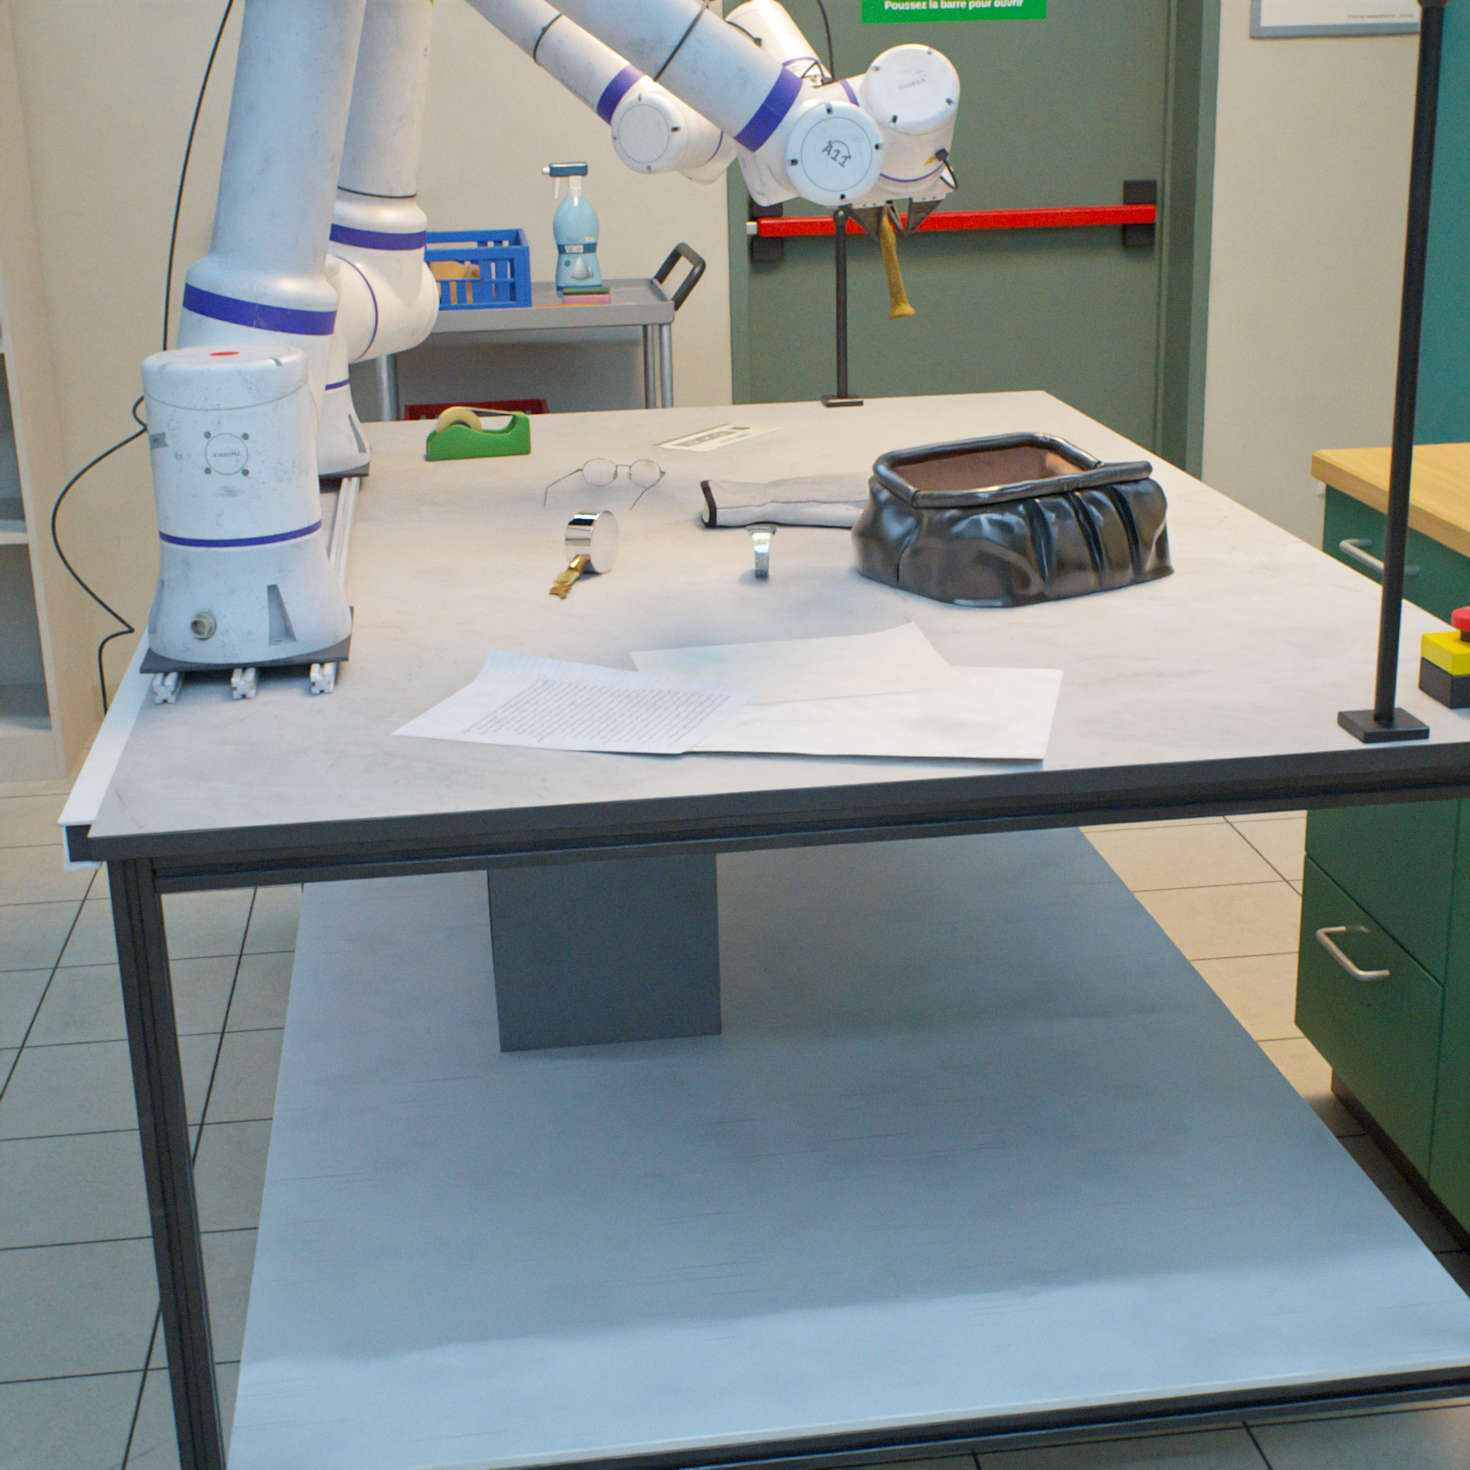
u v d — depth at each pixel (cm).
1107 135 500.9
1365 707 198.6
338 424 303.6
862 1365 210.8
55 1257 276.6
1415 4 480.1
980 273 507.0
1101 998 288.0
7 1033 339.3
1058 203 504.3
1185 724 195.1
